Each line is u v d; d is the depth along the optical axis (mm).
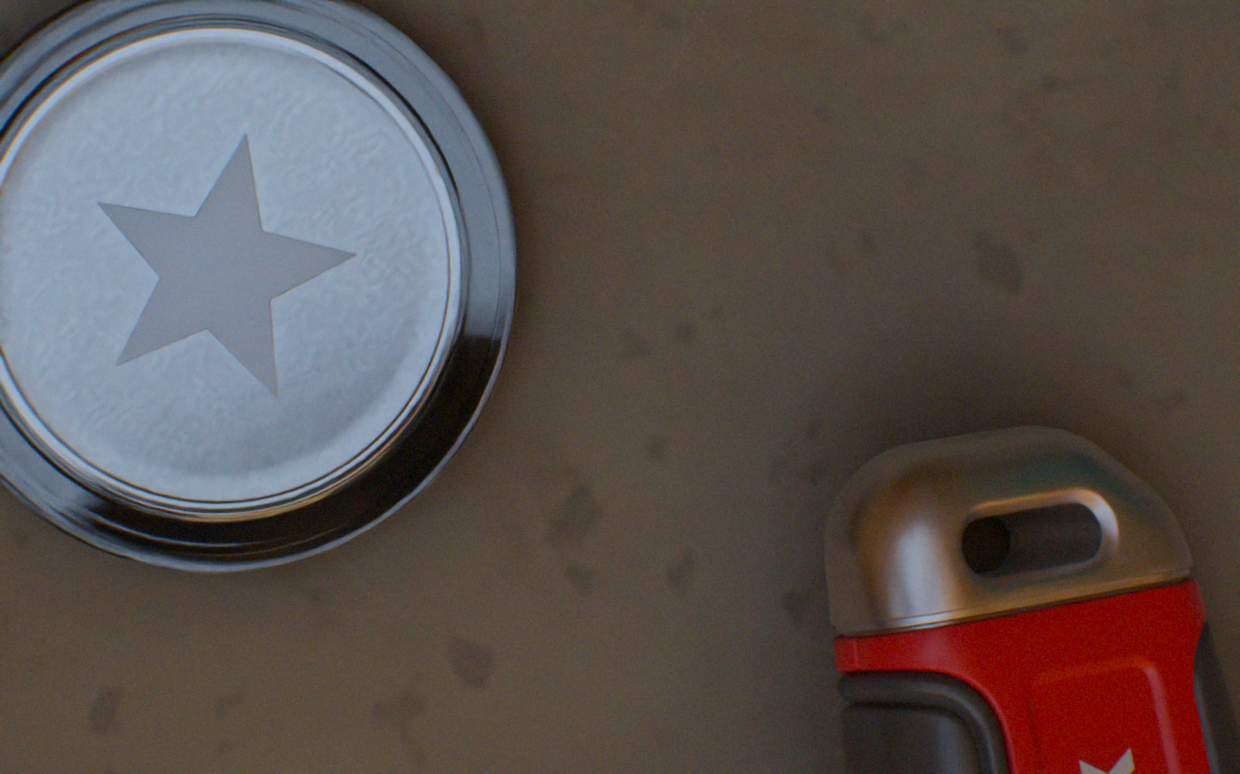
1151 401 250
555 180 248
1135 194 250
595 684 247
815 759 248
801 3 249
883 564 226
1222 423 250
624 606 247
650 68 248
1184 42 250
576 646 247
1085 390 249
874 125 249
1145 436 250
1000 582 227
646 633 247
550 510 247
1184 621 233
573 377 248
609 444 248
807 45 249
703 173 248
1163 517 235
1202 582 250
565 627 247
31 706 245
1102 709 229
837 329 249
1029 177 250
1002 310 249
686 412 248
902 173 249
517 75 248
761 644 248
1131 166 250
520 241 248
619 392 248
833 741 248
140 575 246
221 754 246
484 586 247
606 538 247
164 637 246
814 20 249
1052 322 249
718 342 248
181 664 246
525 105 248
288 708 246
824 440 248
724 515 248
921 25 249
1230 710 235
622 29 248
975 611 226
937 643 225
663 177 248
